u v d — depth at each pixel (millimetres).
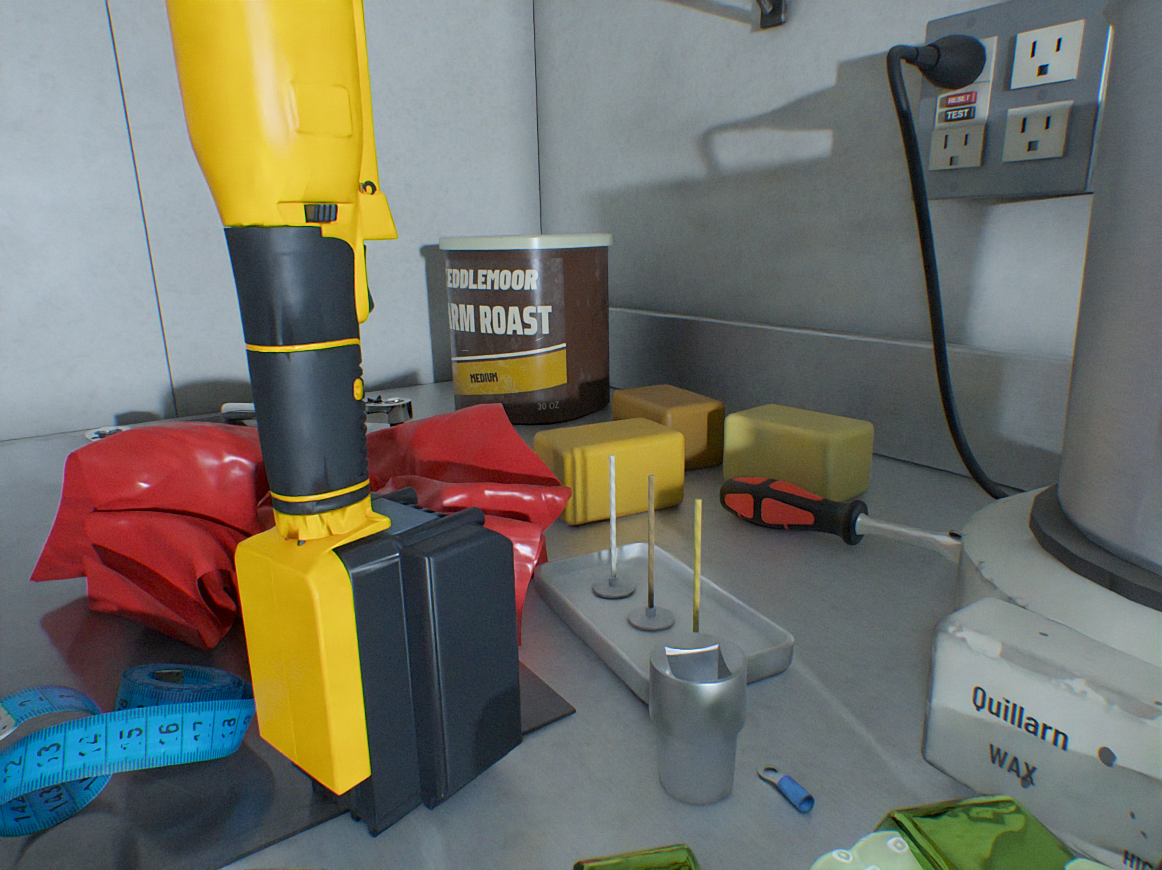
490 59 896
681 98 738
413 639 222
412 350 914
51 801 243
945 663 238
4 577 413
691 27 712
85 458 324
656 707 238
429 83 862
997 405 516
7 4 652
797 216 649
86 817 241
